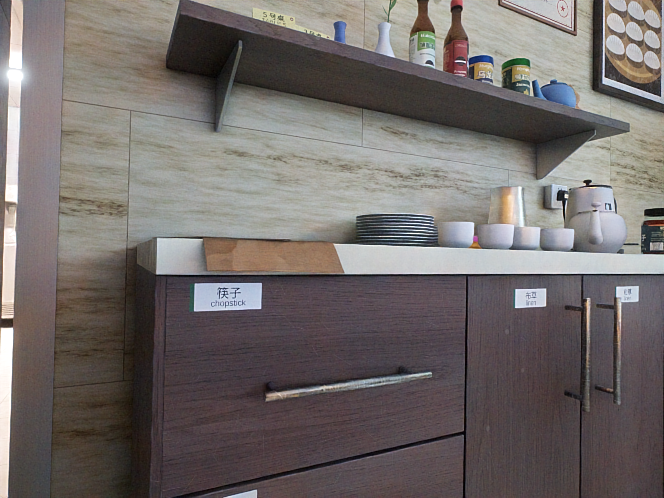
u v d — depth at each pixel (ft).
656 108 6.187
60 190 2.878
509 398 2.350
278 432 1.737
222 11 2.566
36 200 2.808
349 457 1.922
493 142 4.744
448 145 4.444
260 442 1.702
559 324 2.547
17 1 9.664
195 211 3.279
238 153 3.434
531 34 5.040
